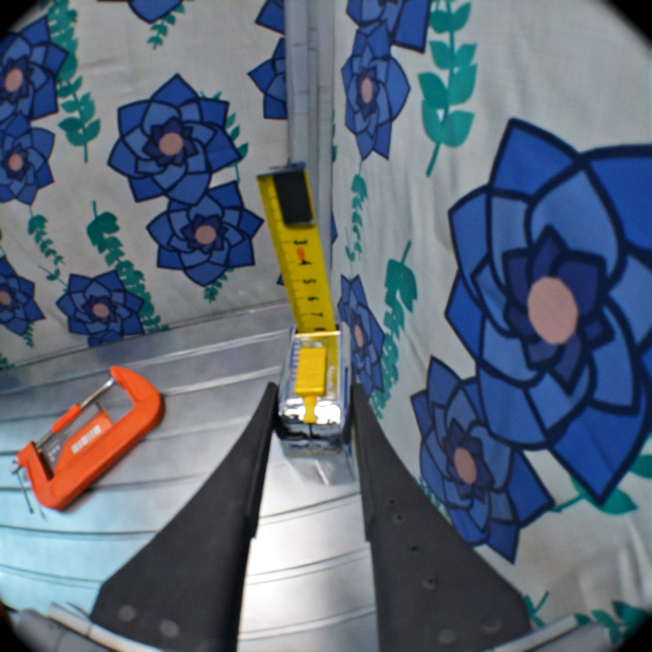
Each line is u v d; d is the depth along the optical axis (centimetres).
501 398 13.9
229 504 8.1
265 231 39.1
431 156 15.0
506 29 6.8
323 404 12.9
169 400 37.0
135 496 28.1
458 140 12.5
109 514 26.0
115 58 18.1
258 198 35.5
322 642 19.1
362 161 23.8
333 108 26.4
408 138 16.5
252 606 21.4
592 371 8.4
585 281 8.2
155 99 23.2
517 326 12.1
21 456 26.1
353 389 14.3
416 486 8.9
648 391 6.0
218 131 28.2
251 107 27.3
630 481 6.4
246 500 8.4
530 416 11.9
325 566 25.5
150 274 38.0
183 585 5.4
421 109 14.2
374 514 8.0
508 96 8.6
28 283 30.9
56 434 30.2
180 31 18.7
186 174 30.5
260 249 40.8
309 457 12.9
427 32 10.8
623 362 7.0
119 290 37.8
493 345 14.0
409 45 12.6
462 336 16.5
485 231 12.8
